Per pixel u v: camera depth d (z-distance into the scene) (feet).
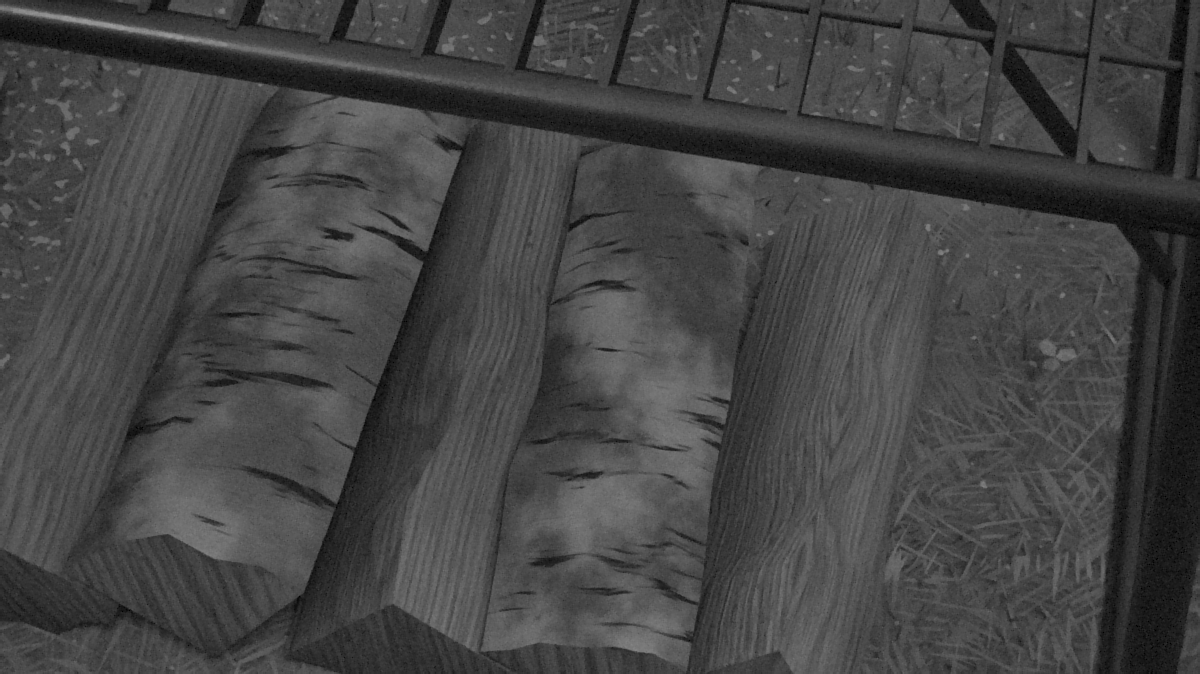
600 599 3.300
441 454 3.416
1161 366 3.084
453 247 3.689
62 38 2.099
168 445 3.382
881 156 2.023
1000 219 3.960
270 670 3.466
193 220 3.723
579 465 3.414
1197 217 2.003
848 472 3.486
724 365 3.509
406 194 3.660
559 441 3.448
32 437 3.439
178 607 3.374
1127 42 4.187
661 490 3.383
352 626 3.337
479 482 3.443
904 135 2.025
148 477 3.355
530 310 3.598
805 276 3.724
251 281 3.547
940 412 3.741
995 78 2.063
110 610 3.415
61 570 3.372
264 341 3.479
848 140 2.027
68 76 4.098
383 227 3.613
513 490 3.440
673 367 3.490
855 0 4.232
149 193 3.695
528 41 2.104
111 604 3.403
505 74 2.057
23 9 2.097
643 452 3.409
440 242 3.729
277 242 3.581
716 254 3.595
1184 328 2.161
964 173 2.018
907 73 4.111
